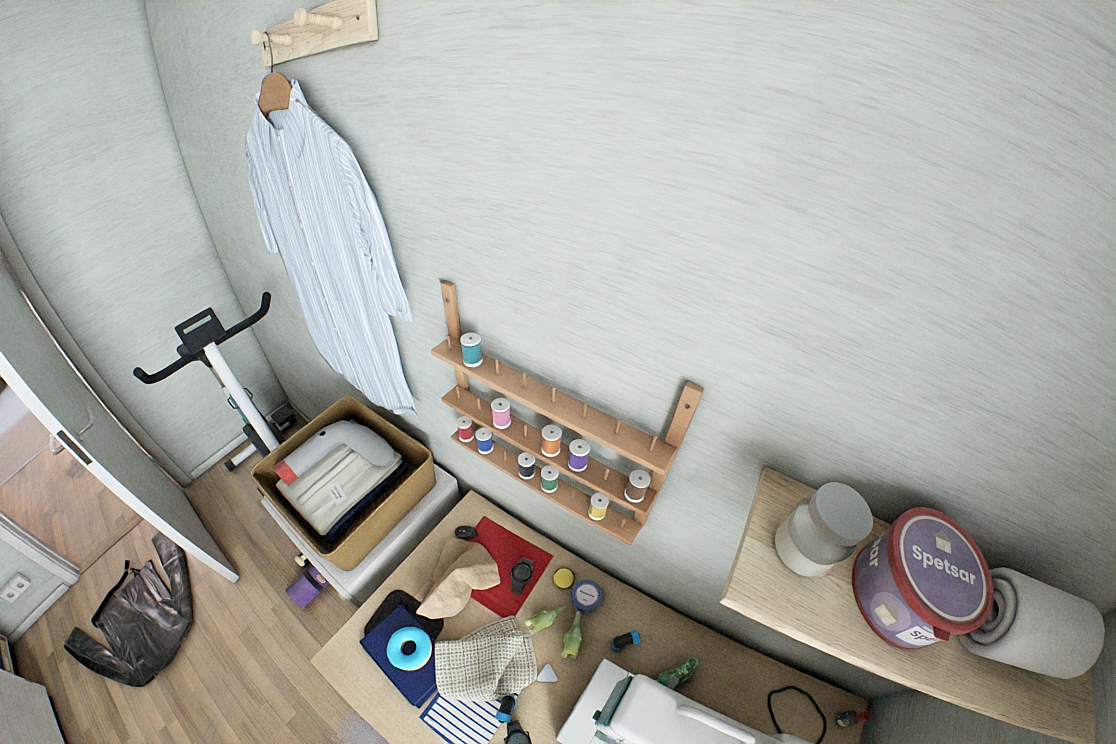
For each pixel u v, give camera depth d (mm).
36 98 520
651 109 318
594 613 840
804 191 291
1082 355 204
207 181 1059
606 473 615
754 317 385
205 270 1422
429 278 643
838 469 425
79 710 697
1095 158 136
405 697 643
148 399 1349
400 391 834
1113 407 196
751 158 300
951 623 249
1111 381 191
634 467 638
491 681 666
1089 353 198
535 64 342
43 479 1388
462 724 635
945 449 331
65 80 583
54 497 1338
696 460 551
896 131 224
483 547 929
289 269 829
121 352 1176
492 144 427
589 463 650
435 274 628
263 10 462
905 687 589
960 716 418
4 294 563
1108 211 145
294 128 502
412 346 812
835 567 376
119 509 1430
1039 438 259
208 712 930
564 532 940
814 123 255
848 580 364
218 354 976
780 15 218
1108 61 94
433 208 541
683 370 474
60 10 429
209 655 1090
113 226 983
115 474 829
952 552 305
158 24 690
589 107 345
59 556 1022
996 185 198
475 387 763
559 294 511
